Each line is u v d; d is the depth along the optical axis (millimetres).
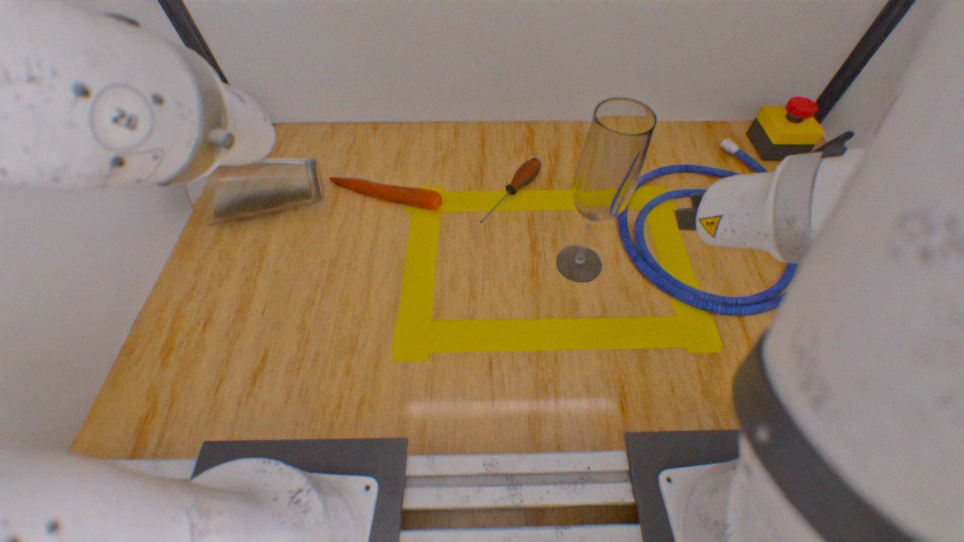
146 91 168
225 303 474
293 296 481
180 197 532
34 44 130
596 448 388
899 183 83
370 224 545
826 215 245
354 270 503
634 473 335
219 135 209
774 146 601
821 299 100
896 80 541
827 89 631
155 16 491
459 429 397
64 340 380
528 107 655
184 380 422
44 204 364
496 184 590
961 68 74
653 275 489
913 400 77
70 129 144
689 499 315
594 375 430
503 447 388
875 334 84
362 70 597
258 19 534
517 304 478
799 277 116
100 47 149
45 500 109
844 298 92
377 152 628
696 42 573
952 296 71
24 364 345
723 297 472
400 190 547
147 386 417
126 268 449
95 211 413
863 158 101
